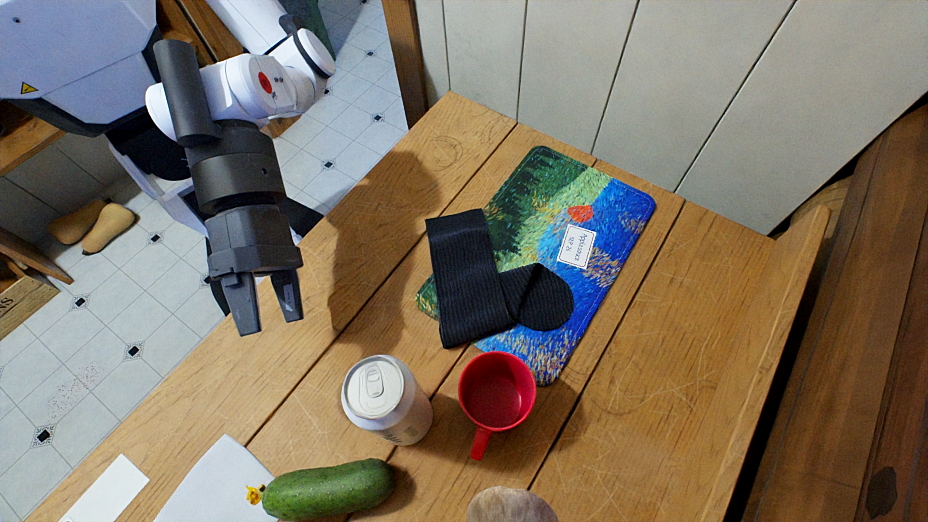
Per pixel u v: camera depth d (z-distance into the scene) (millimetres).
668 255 607
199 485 485
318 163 1889
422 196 670
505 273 582
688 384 522
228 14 642
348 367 546
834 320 444
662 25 631
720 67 628
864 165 577
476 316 556
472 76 942
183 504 477
